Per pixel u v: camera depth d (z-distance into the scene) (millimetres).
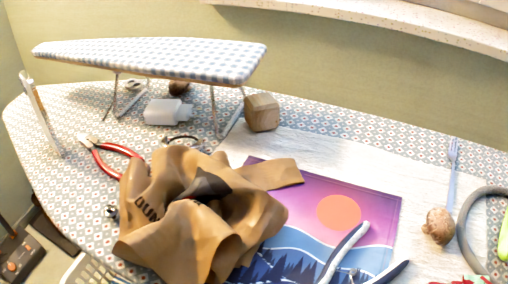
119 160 487
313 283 328
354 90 717
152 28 848
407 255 328
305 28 676
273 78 792
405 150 473
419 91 645
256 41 747
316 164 462
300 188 427
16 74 1259
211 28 774
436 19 563
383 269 331
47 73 1225
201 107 578
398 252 348
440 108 644
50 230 1454
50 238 1417
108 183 452
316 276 334
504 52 477
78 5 906
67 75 1163
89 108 601
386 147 481
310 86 762
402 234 365
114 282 1132
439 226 328
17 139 544
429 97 642
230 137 513
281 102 577
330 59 697
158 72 457
